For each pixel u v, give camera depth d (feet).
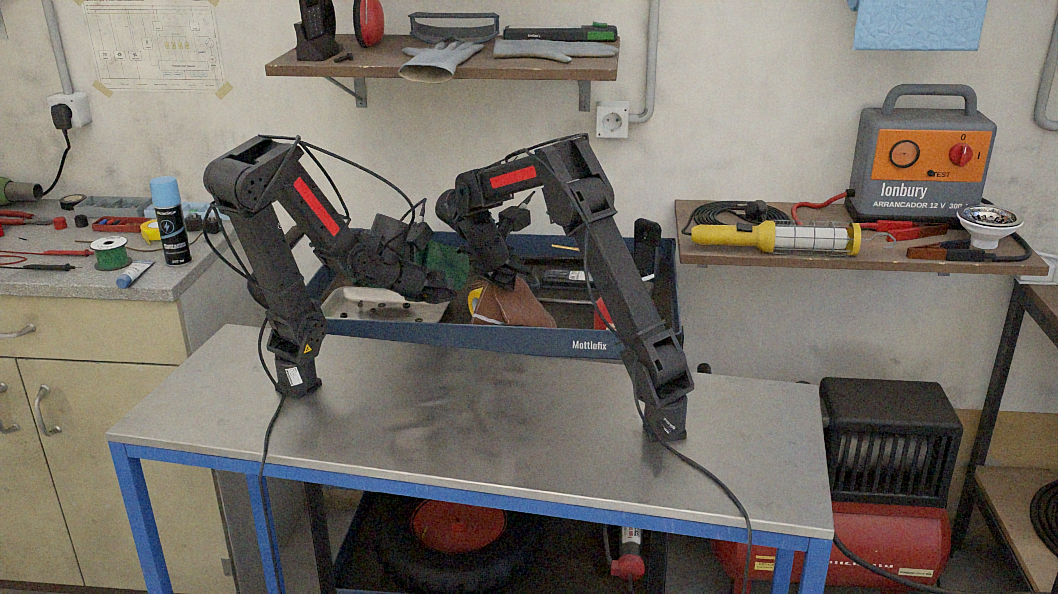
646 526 3.944
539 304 5.567
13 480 6.467
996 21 5.702
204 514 6.408
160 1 6.233
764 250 5.527
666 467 4.126
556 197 4.273
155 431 4.431
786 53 5.929
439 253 6.270
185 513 6.424
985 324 6.624
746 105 6.109
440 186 6.616
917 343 6.752
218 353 5.112
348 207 6.773
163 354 5.828
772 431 4.368
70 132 6.753
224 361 5.031
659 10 5.898
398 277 5.057
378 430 4.416
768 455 4.197
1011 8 5.659
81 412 6.118
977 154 5.640
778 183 6.325
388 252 4.922
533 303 5.546
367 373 4.898
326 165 6.642
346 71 5.205
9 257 5.998
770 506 3.874
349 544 6.936
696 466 4.113
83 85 6.574
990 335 6.658
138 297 5.597
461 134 6.422
